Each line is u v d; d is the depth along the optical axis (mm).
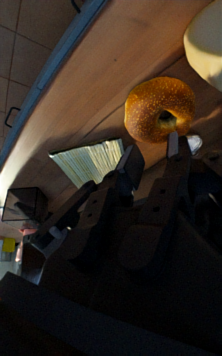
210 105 197
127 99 175
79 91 166
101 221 69
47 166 279
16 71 583
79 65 141
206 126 232
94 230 63
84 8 296
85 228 63
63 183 338
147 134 197
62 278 58
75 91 165
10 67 566
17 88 647
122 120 210
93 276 52
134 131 192
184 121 190
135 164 124
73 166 271
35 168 279
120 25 115
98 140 239
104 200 78
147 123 180
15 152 235
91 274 53
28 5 411
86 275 54
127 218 68
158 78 150
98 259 56
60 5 425
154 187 66
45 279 61
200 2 103
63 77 149
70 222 99
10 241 3475
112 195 86
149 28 118
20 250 512
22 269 409
